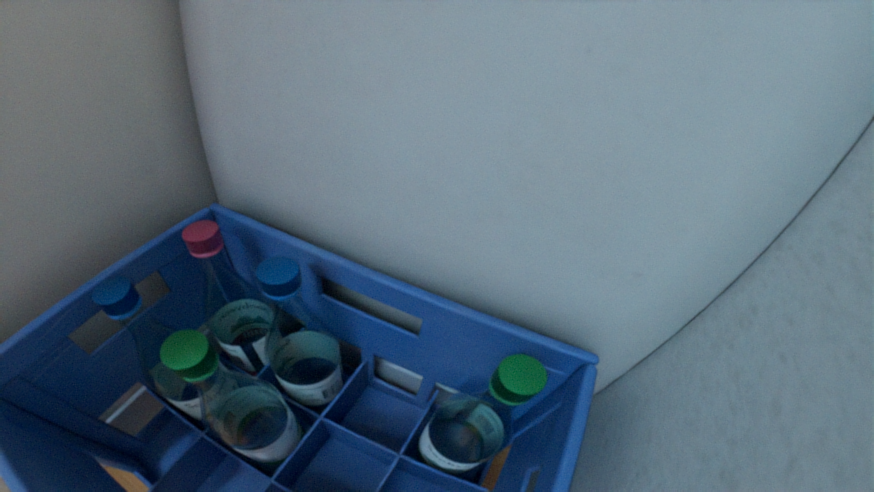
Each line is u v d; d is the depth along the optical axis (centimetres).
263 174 30.7
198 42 23.2
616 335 25.8
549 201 21.1
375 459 38.6
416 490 36.0
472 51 16.9
